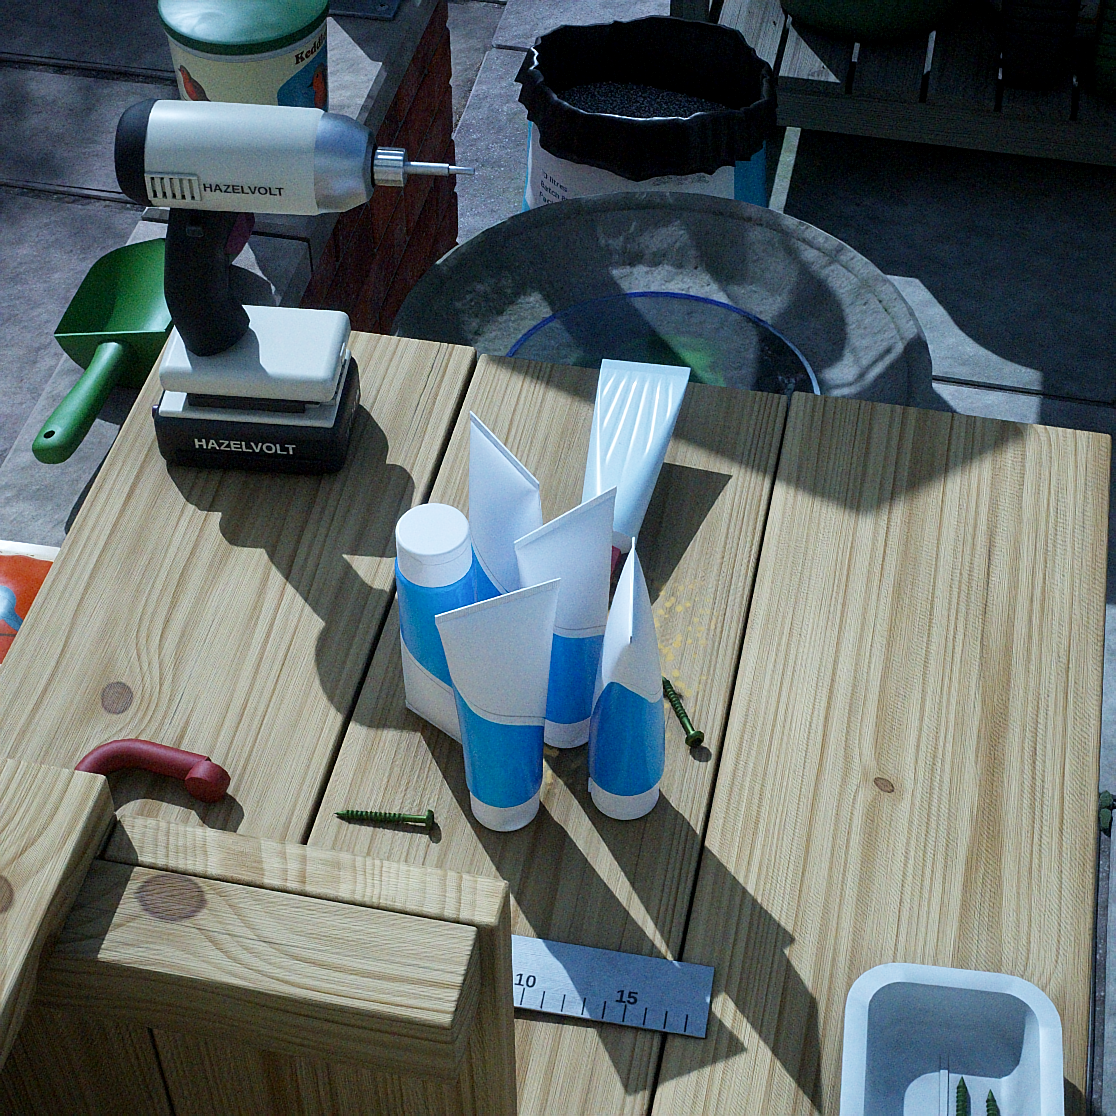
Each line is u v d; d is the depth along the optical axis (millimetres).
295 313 1251
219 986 676
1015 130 2674
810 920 1045
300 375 1214
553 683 1076
